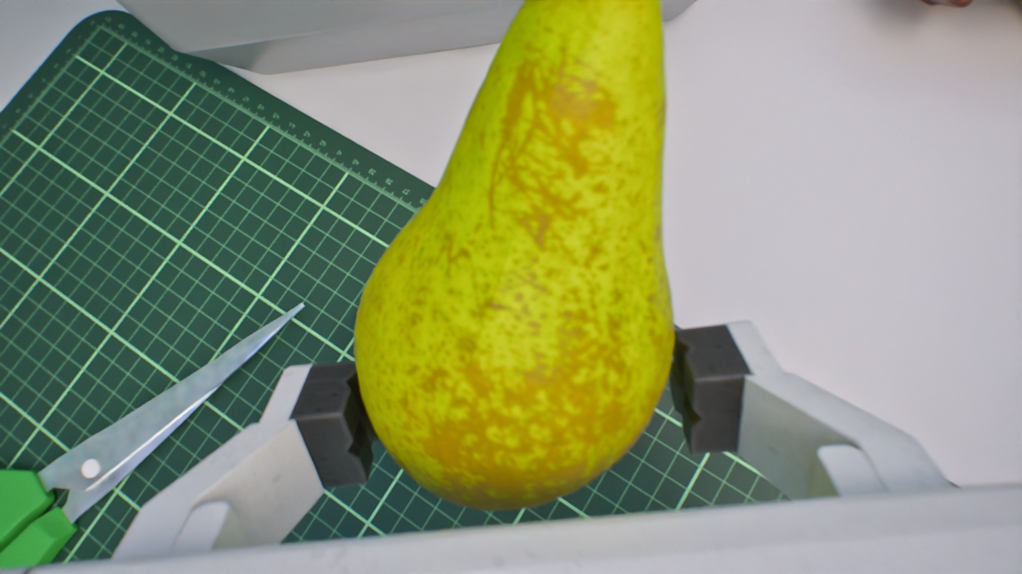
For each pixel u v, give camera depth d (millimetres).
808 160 267
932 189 258
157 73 312
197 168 295
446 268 88
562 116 76
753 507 69
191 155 298
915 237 253
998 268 247
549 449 89
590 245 84
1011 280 245
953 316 244
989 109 264
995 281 245
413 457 97
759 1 289
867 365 242
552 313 84
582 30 74
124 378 272
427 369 88
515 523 239
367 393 100
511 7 253
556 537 68
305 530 247
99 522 256
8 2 339
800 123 271
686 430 110
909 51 275
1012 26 273
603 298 87
